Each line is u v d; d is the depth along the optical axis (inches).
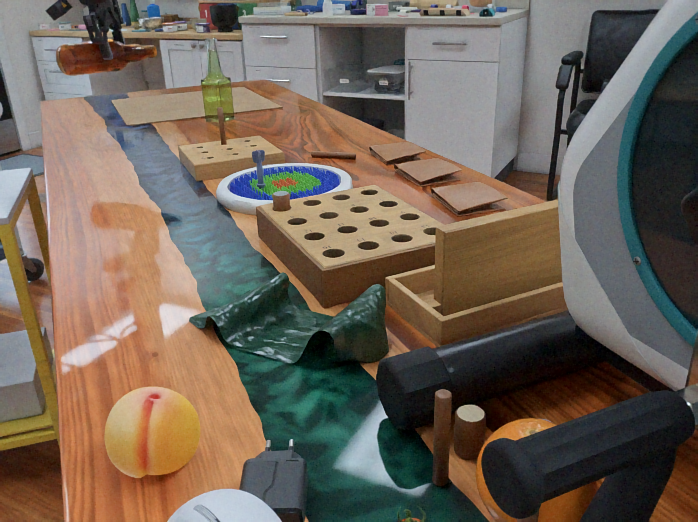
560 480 13.26
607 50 126.10
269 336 27.99
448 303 27.65
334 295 30.18
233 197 42.96
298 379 25.14
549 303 28.69
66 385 25.25
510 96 133.88
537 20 136.09
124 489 20.05
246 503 14.24
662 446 14.31
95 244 38.43
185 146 54.06
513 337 22.91
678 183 16.39
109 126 68.42
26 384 60.68
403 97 133.89
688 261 16.58
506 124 134.83
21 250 100.70
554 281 30.19
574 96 134.45
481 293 28.32
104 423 23.03
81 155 57.68
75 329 29.24
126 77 184.20
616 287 19.10
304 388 24.58
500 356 22.28
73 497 19.80
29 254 113.76
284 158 51.63
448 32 123.18
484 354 22.18
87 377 25.71
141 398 19.84
